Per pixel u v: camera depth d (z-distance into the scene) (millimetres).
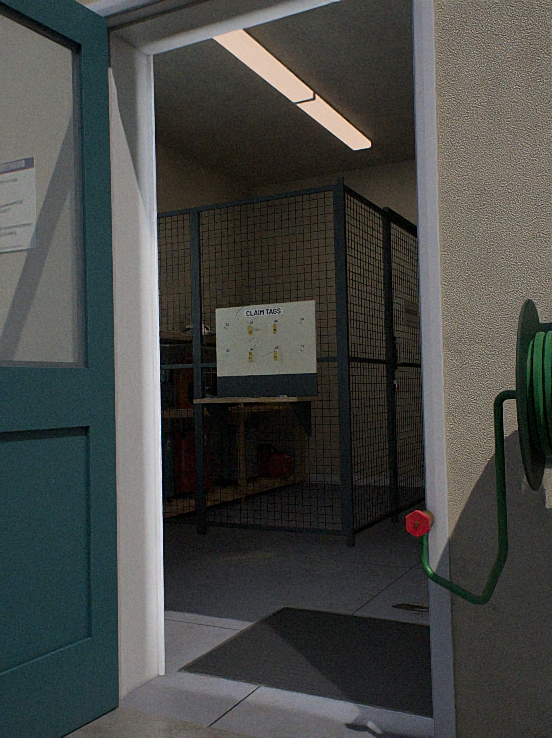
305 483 7376
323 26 4438
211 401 4462
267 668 2463
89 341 2141
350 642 2699
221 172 7269
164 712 2160
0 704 1851
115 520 2205
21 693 1904
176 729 2041
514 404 1692
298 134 6256
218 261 7204
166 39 2395
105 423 2184
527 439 1340
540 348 1362
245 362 4684
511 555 1691
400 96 5512
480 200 1736
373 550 4243
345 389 4383
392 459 5092
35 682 1942
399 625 2877
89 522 2126
